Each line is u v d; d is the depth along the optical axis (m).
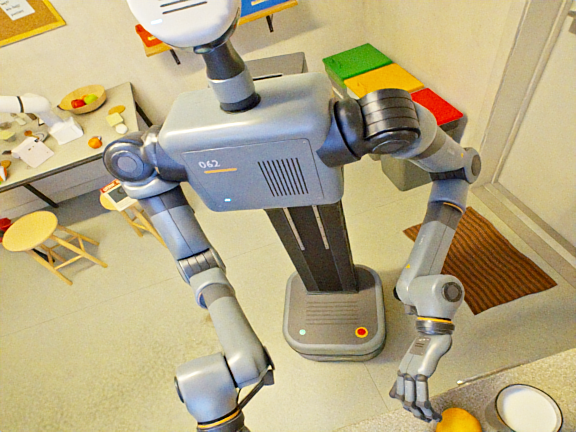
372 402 1.533
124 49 2.089
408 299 0.701
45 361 1.996
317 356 1.573
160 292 2.112
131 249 2.369
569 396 0.680
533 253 1.776
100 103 2.054
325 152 0.587
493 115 1.613
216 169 0.643
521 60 1.398
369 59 2.189
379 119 0.559
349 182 2.316
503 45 1.365
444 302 0.631
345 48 2.466
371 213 2.132
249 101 0.574
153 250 2.322
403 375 0.634
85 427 1.728
